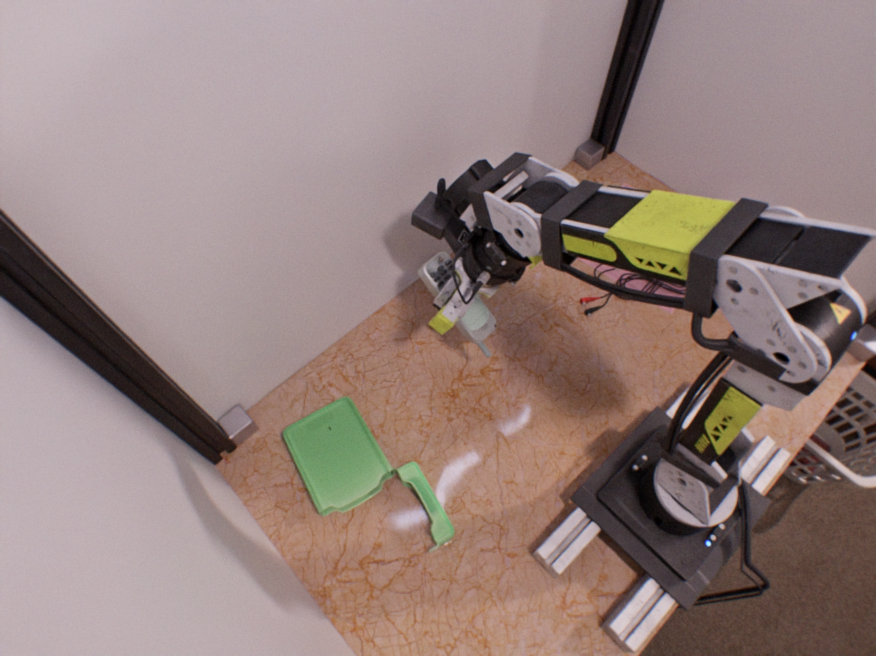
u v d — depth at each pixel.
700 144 0.941
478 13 0.632
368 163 0.672
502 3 0.648
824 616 1.315
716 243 0.386
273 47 0.482
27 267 0.412
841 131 0.756
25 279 0.427
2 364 0.314
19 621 0.166
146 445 0.502
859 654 1.272
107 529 0.282
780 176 0.866
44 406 0.329
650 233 0.428
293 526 0.766
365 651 0.690
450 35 0.624
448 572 0.733
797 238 0.384
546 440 0.817
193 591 0.331
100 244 0.489
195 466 0.655
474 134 0.790
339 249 0.746
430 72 0.642
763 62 0.780
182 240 0.551
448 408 0.845
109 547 0.268
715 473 0.554
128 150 0.451
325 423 0.802
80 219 0.460
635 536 0.704
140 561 0.290
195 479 0.596
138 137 0.450
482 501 0.777
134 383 0.579
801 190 0.854
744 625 1.312
